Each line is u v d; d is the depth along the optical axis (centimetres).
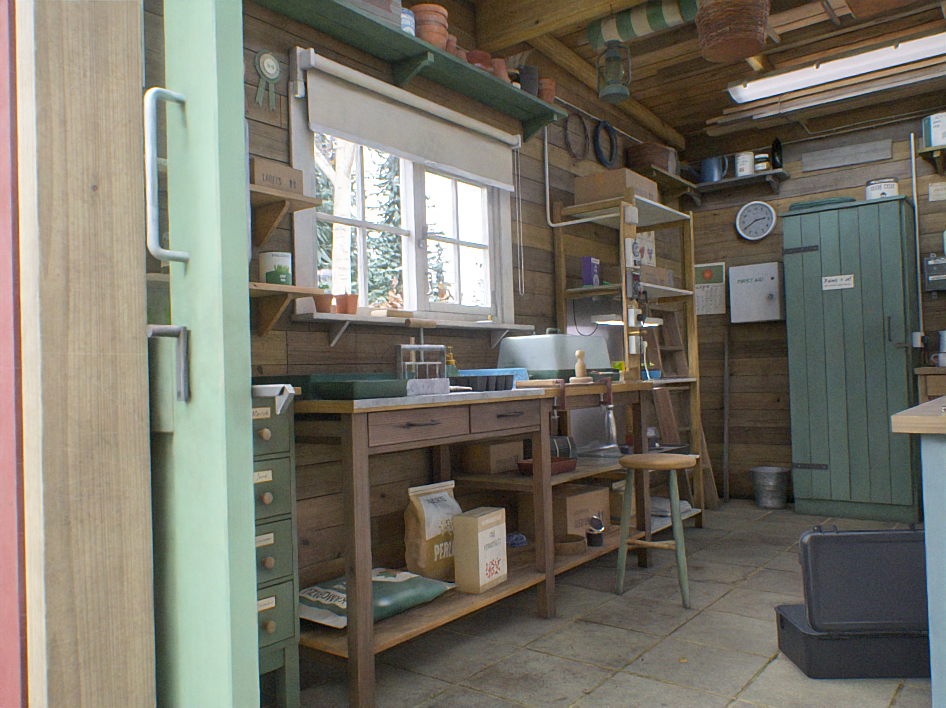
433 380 238.6
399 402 215.0
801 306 456.7
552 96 374.4
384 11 274.4
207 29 82.1
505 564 271.2
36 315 77.6
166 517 89.5
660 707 202.8
